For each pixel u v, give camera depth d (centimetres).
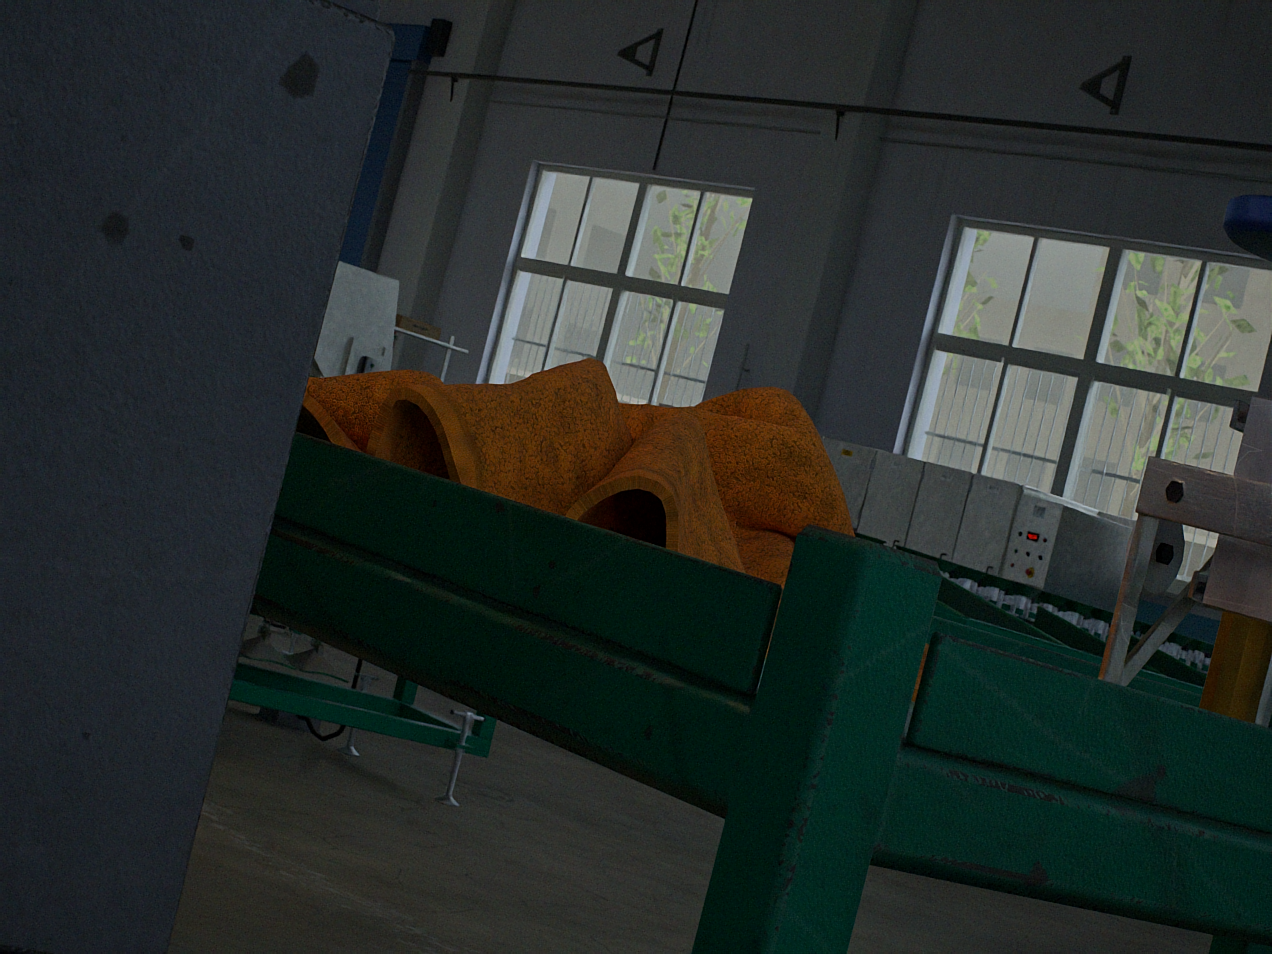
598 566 72.5
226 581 60.2
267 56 59.1
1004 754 68.0
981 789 67.7
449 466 89.7
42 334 56.8
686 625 69.1
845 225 2186.5
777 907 64.4
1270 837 75.2
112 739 59.1
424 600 78.8
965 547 1857.9
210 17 58.1
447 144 2668.9
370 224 2778.2
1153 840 71.7
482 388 91.5
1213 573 99.2
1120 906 71.8
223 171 58.8
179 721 60.0
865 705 64.9
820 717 64.4
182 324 58.7
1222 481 97.6
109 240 57.5
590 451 94.2
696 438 96.2
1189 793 72.3
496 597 76.0
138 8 57.1
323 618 83.0
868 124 2186.5
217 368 59.4
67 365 57.3
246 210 59.3
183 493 59.3
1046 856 69.4
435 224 2662.0
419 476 80.4
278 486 60.7
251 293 59.6
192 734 60.2
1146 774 71.2
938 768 66.9
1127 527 1836.3
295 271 60.2
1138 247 1963.1
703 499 96.3
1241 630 97.3
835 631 64.5
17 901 58.2
